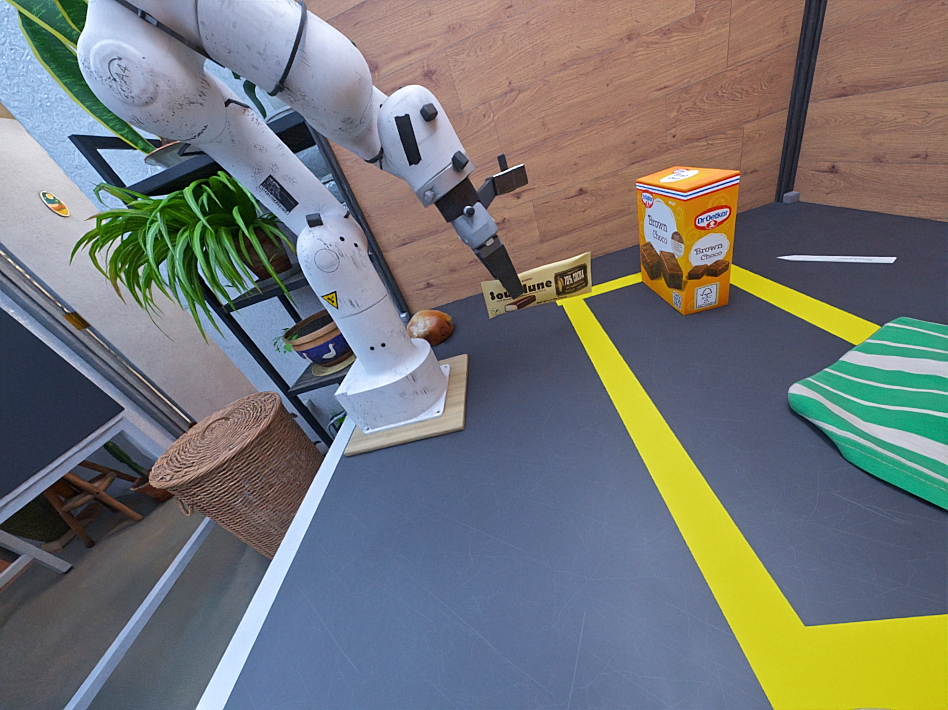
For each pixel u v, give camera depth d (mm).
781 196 687
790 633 194
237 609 1231
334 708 235
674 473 294
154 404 1945
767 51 580
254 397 1365
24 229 1608
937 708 161
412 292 836
